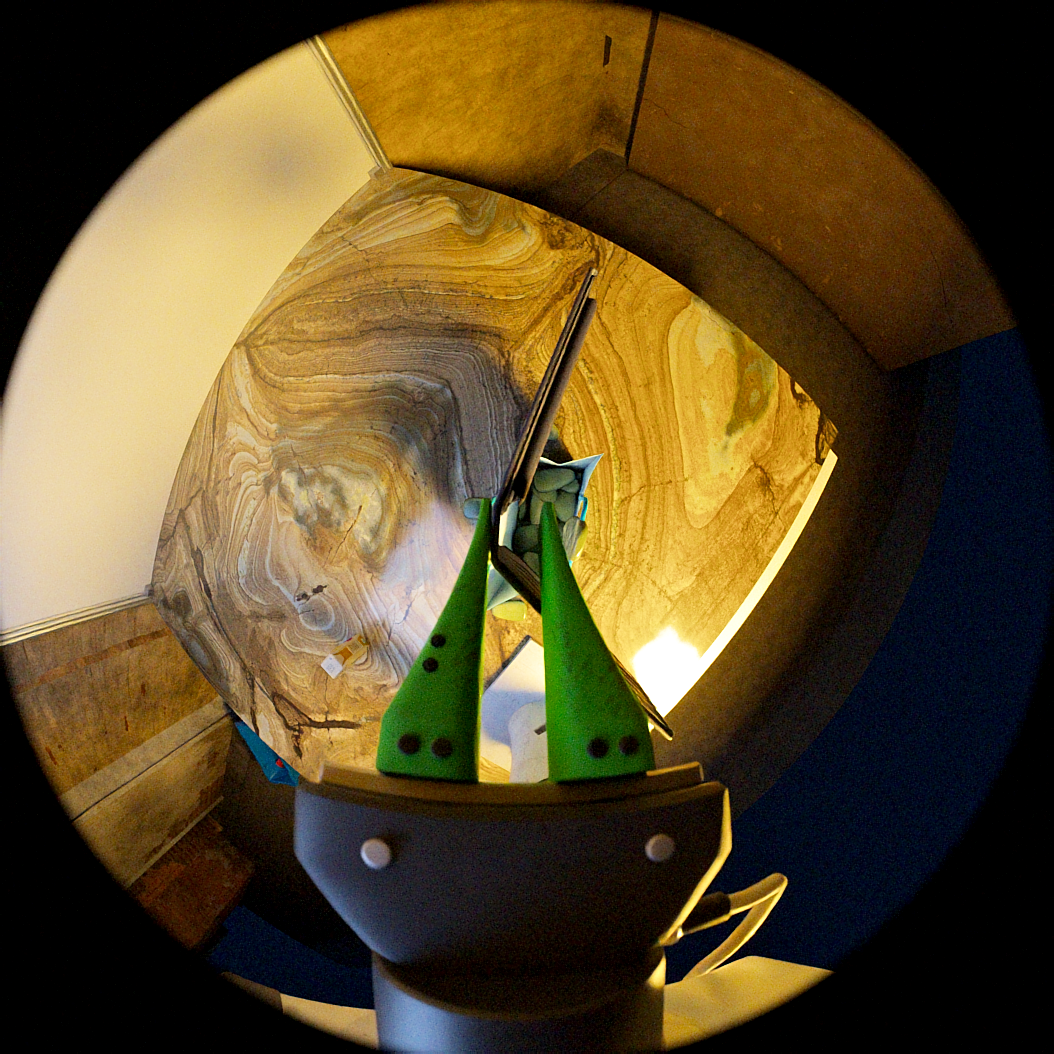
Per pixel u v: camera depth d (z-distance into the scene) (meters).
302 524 0.588
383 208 0.521
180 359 0.451
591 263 0.511
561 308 0.524
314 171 0.383
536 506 0.488
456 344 0.542
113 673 0.657
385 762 0.055
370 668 0.602
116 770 0.608
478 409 0.549
